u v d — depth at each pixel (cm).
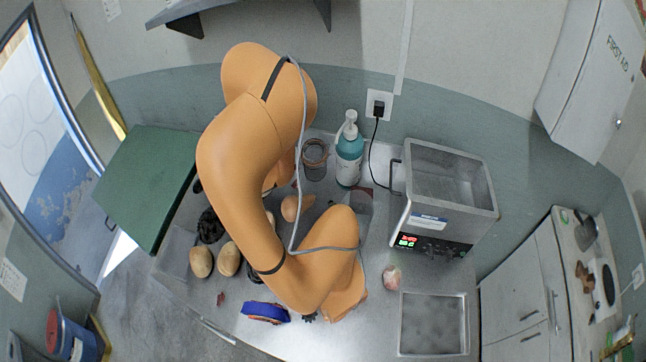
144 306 122.4
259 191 22.1
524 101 43.9
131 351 99.3
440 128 61.7
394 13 45.4
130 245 151.8
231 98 27.7
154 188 73.2
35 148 88.9
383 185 72.0
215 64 68.9
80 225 159.5
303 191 72.2
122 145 92.8
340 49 56.0
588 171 40.4
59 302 64.7
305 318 49.6
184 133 91.3
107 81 91.5
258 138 20.5
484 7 35.3
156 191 72.3
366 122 69.3
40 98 86.0
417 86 55.9
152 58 72.4
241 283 55.5
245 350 114.6
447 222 44.7
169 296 130.3
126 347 99.8
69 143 154.7
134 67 78.2
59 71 63.7
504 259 97.1
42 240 58.3
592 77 18.0
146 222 64.2
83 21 59.2
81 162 181.8
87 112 101.7
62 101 76.6
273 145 22.0
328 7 46.2
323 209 68.1
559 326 38.6
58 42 55.4
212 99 80.7
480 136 57.8
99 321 103.9
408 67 53.3
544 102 36.8
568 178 48.5
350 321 49.5
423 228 48.6
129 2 53.6
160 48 68.1
